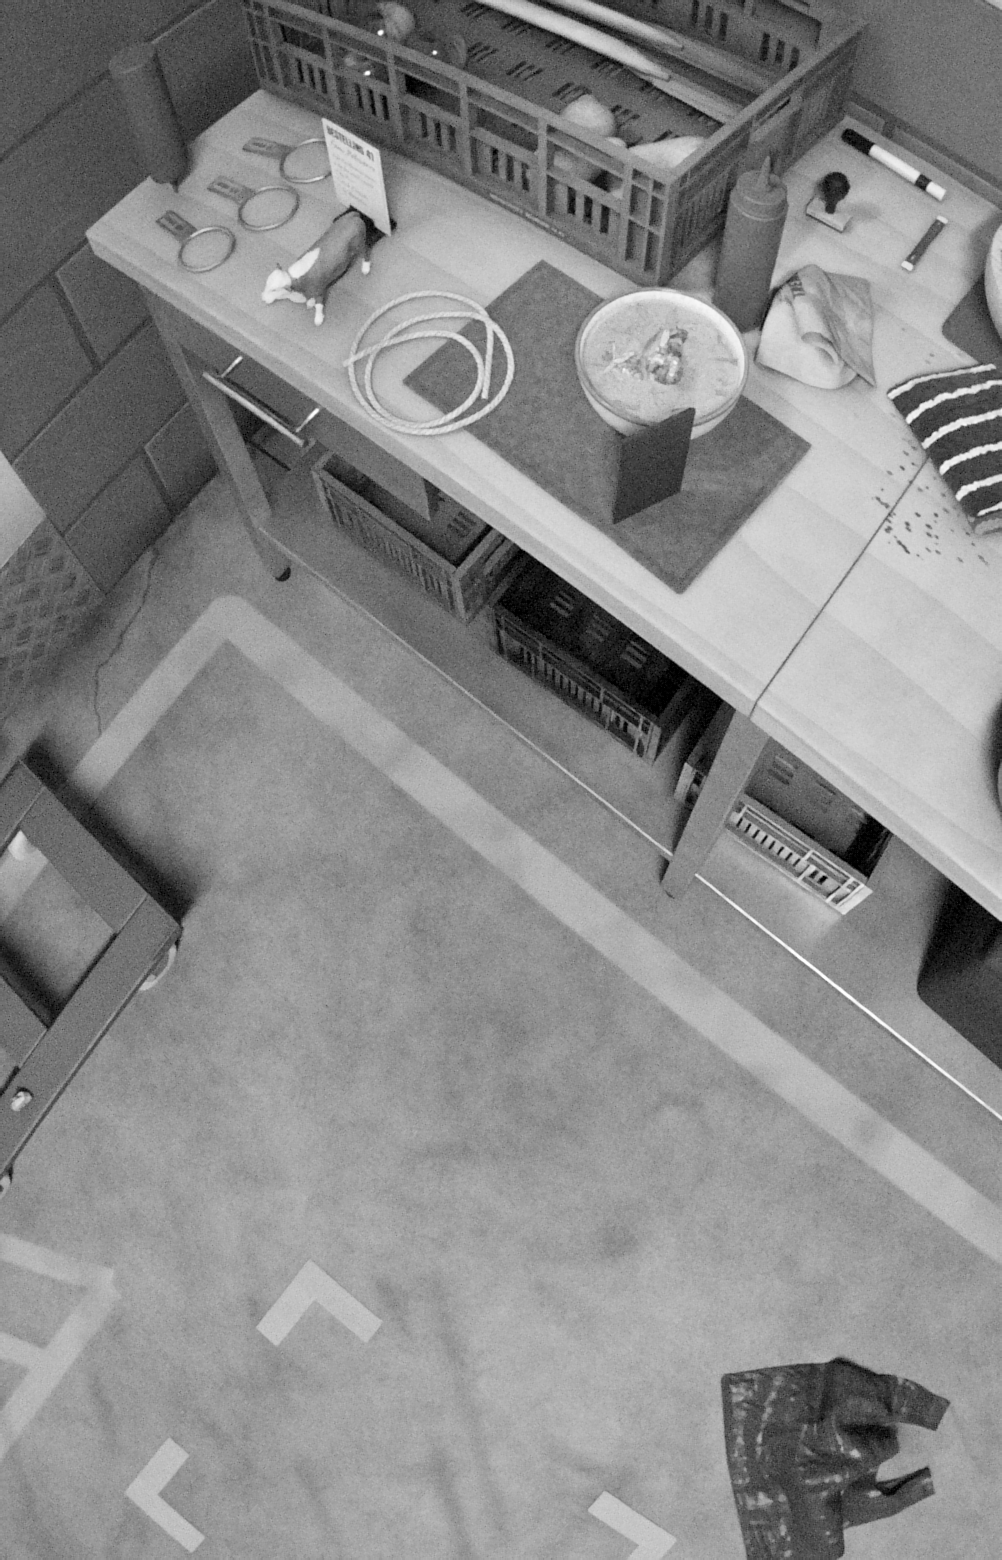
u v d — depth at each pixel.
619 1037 1.678
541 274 1.011
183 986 1.677
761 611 0.916
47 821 1.586
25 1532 1.384
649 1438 1.497
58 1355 1.489
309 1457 1.468
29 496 1.519
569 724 1.606
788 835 1.422
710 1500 1.466
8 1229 1.545
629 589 0.918
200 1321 1.524
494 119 1.073
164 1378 1.492
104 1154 1.593
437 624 1.646
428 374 0.972
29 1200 1.563
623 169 0.889
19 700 1.799
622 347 0.921
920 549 0.939
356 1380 1.510
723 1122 1.644
